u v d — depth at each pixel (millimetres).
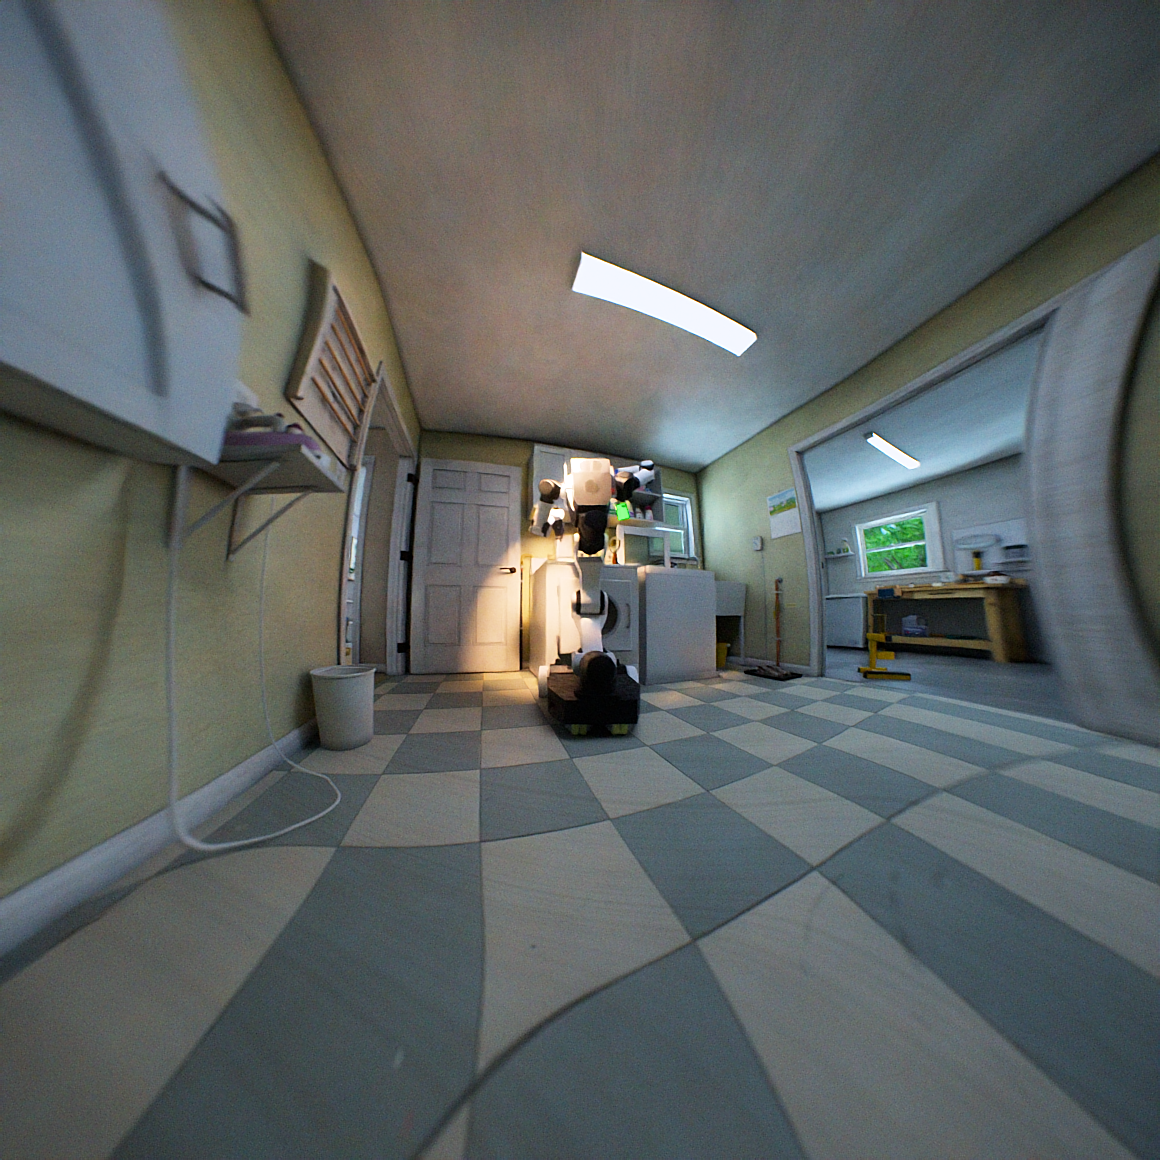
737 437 2277
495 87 654
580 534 1323
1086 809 502
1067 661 838
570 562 1747
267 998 236
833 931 273
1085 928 329
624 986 232
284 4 646
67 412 272
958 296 1049
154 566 359
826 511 3665
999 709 925
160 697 368
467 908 329
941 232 902
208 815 422
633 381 1751
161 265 316
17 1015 270
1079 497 836
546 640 1689
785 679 1724
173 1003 247
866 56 686
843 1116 201
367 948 259
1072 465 849
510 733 1061
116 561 324
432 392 1835
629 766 801
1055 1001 272
